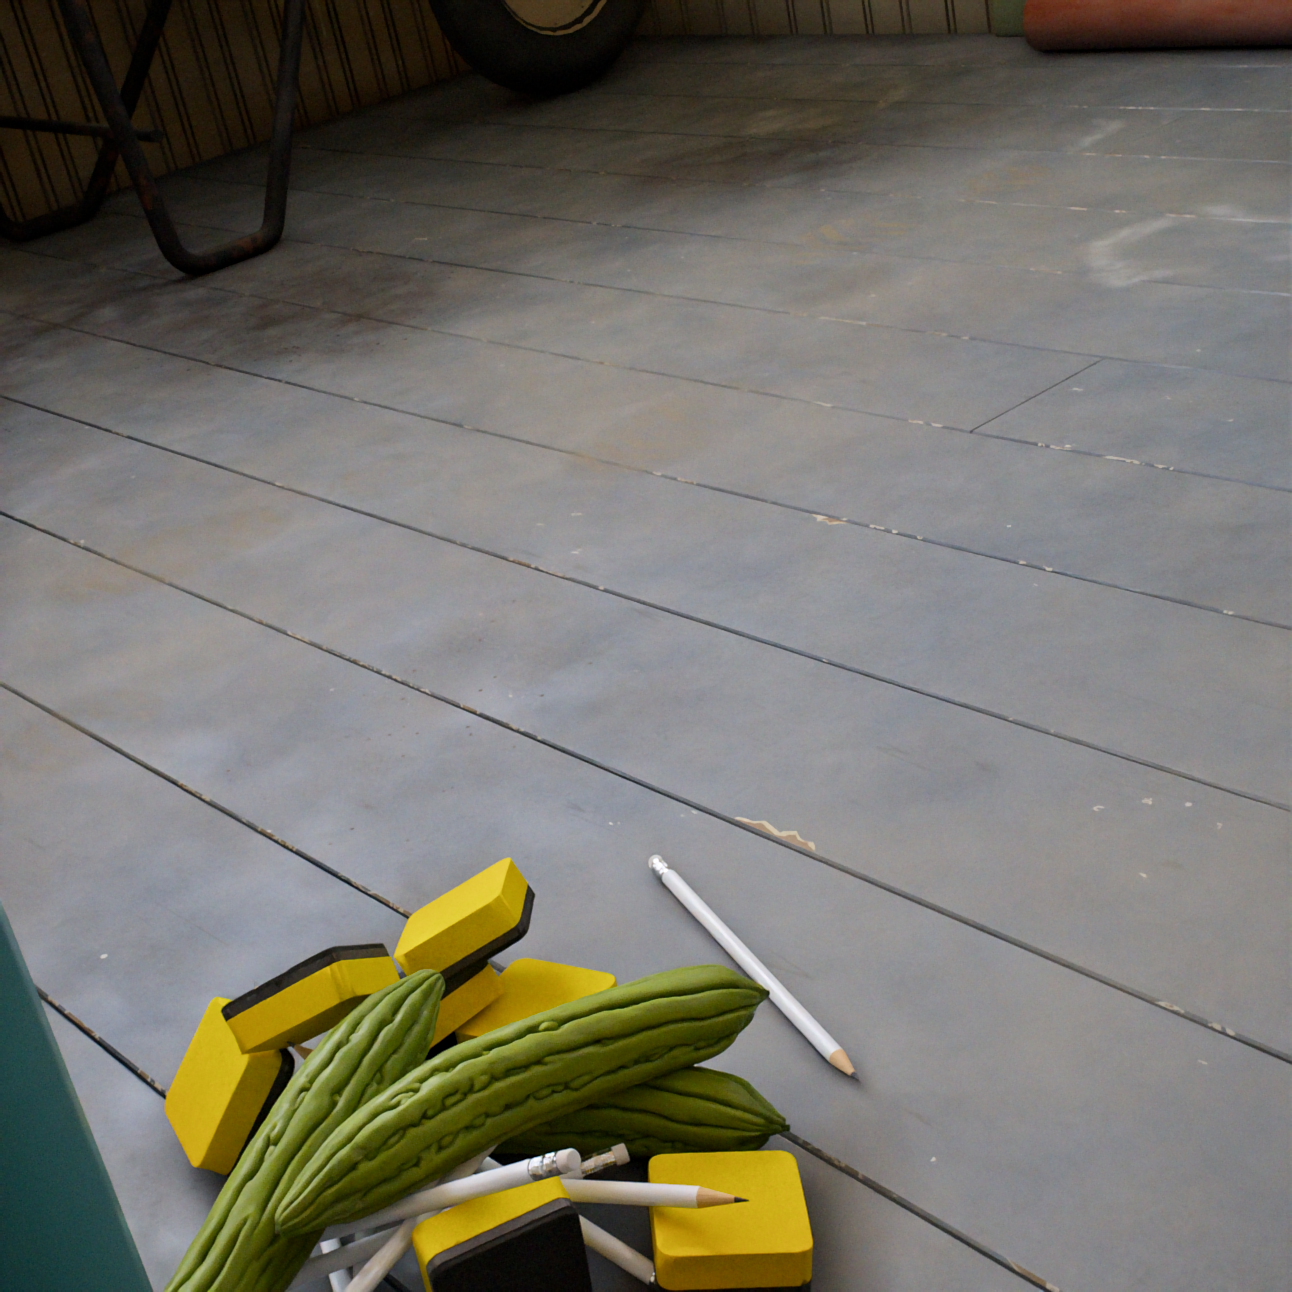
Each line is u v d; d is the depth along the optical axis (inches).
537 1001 31.96
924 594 43.87
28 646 51.35
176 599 52.22
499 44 98.03
